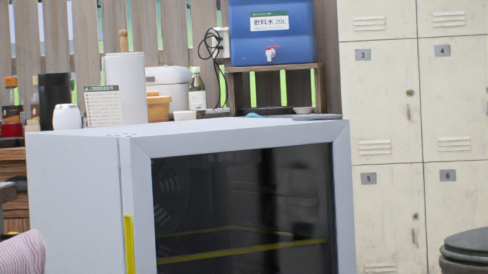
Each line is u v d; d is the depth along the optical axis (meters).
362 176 5.606
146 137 2.585
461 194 5.559
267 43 5.766
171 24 6.125
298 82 6.065
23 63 6.224
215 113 5.901
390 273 5.615
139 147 2.579
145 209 2.587
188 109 5.866
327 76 6.046
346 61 5.590
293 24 5.747
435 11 5.532
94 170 2.693
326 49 6.040
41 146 2.882
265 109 5.880
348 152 2.824
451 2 5.521
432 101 5.553
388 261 5.614
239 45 5.782
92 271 2.730
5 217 3.869
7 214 3.867
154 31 6.137
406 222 5.595
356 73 5.587
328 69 6.044
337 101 6.047
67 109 3.863
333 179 2.813
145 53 6.148
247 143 2.700
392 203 5.598
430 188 5.574
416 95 5.561
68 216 2.801
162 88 5.767
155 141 2.595
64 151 2.795
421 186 5.579
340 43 5.589
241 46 5.781
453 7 5.521
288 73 6.068
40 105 4.011
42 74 3.995
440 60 5.540
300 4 5.740
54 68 6.206
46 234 2.892
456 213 5.566
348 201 2.826
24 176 3.847
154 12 6.132
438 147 5.561
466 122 5.540
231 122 2.947
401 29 5.553
